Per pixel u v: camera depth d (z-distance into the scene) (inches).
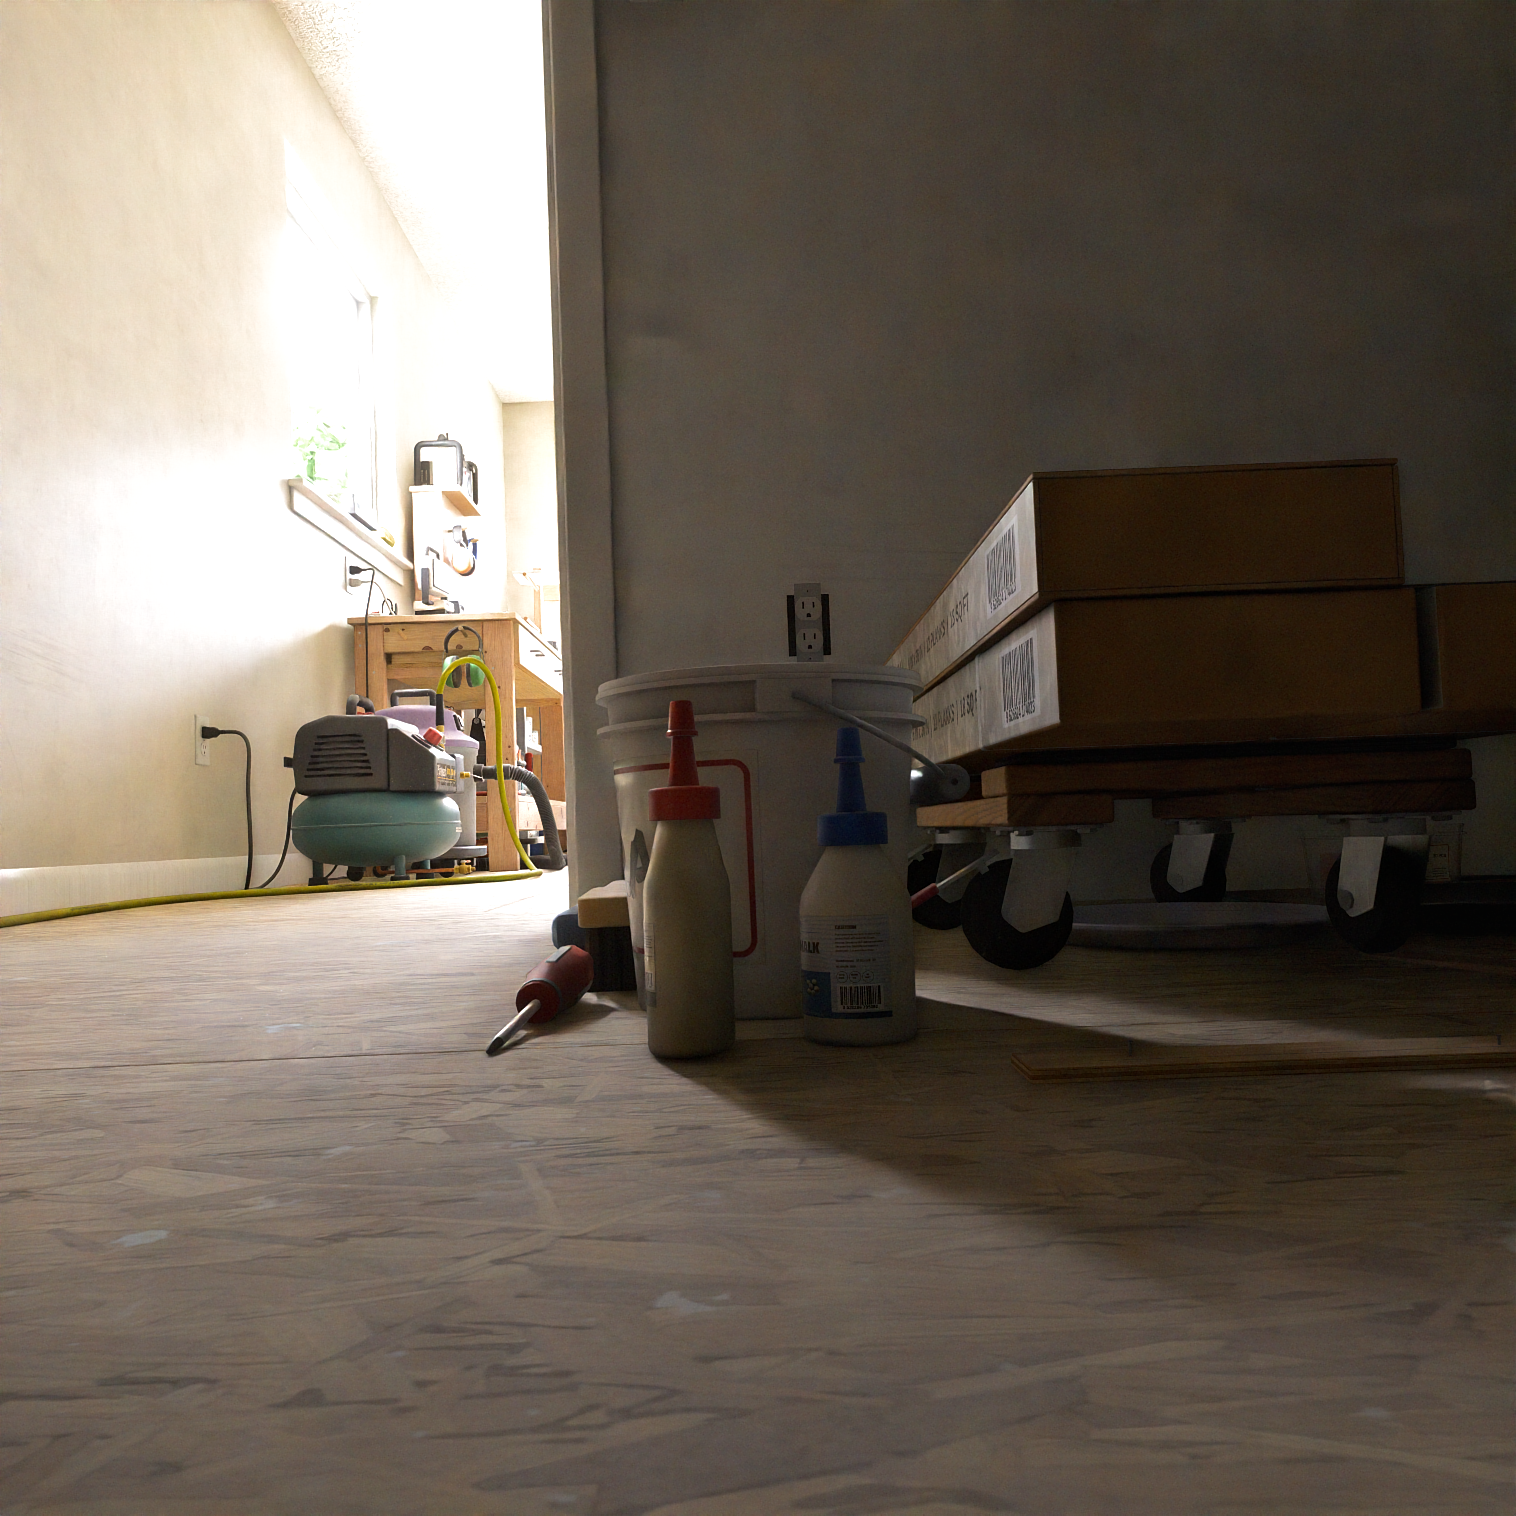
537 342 246.81
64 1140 18.90
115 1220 14.68
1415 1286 11.19
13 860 87.68
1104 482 24.53
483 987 36.04
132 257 108.69
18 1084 23.71
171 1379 10.22
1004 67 65.66
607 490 63.70
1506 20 66.04
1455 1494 7.84
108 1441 9.21
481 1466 8.59
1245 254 65.24
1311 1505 7.76
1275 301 65.12
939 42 65.70
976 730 32.81
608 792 62.86
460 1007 31.95
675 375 64.61
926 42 65.69
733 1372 9.90
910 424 64.59
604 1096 20.43
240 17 135.71
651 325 64.74
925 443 64.54
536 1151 17.05
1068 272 65.10
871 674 28.14
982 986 32.16
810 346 64.76
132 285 108.47
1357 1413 8.90
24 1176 16.89
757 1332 10.66
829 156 65.31
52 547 94.14
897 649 48.00
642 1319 11.04
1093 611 24.52
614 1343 10.55
